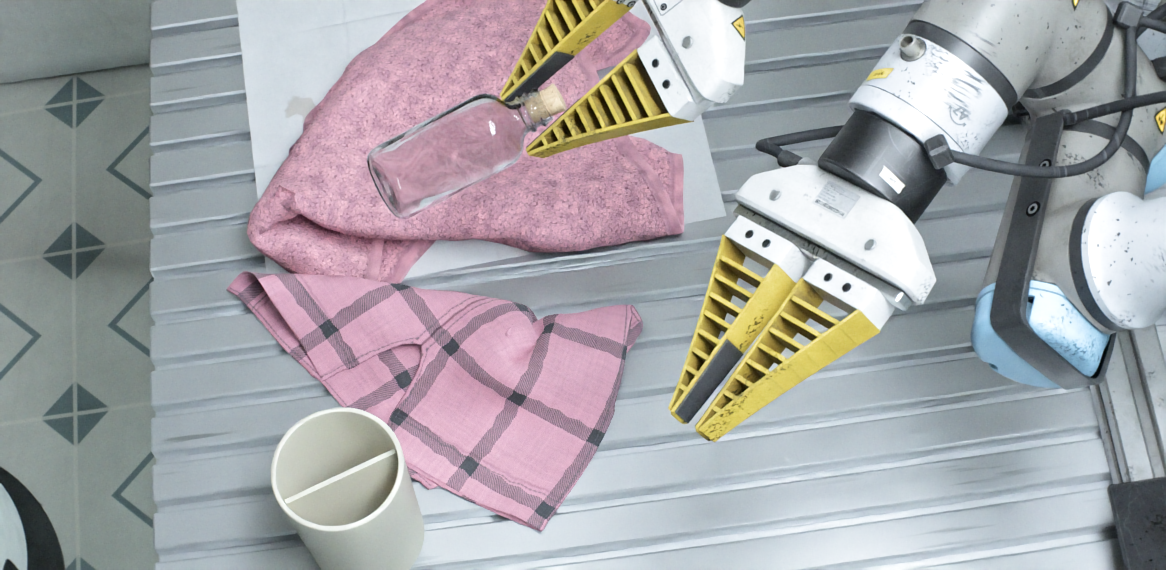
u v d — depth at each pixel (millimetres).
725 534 1210
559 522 1211
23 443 2091
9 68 2284
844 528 1197
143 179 2240
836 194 924
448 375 1247
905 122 904
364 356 1261
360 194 1275
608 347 1249
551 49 1010
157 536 1223
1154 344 1196
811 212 927
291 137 1356
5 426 2102
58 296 2174
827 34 1368
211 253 1317
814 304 924
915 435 1223
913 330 1257
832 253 919
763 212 946
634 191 1285
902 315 1276
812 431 1229
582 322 1254
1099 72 942
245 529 1222
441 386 1250
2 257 2204
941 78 906
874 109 912
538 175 1293
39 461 2080
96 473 2069
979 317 924
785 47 1365
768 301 932
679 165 1312
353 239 1299
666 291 1283
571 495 1219
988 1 911
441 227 1273
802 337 1260
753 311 929
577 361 1240
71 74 2318
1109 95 950
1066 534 1190
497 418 1240
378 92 1307
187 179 1347
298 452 1148
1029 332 903
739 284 1285
